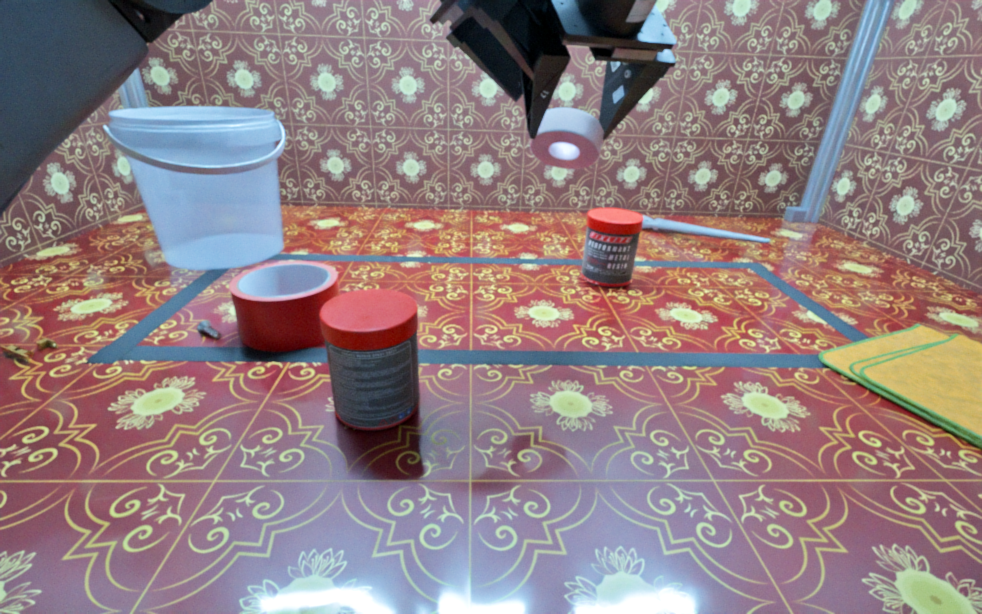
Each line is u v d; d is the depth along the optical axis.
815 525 0.322
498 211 1.021
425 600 0.267
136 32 0.184
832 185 0.988
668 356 0.511
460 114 0.935
